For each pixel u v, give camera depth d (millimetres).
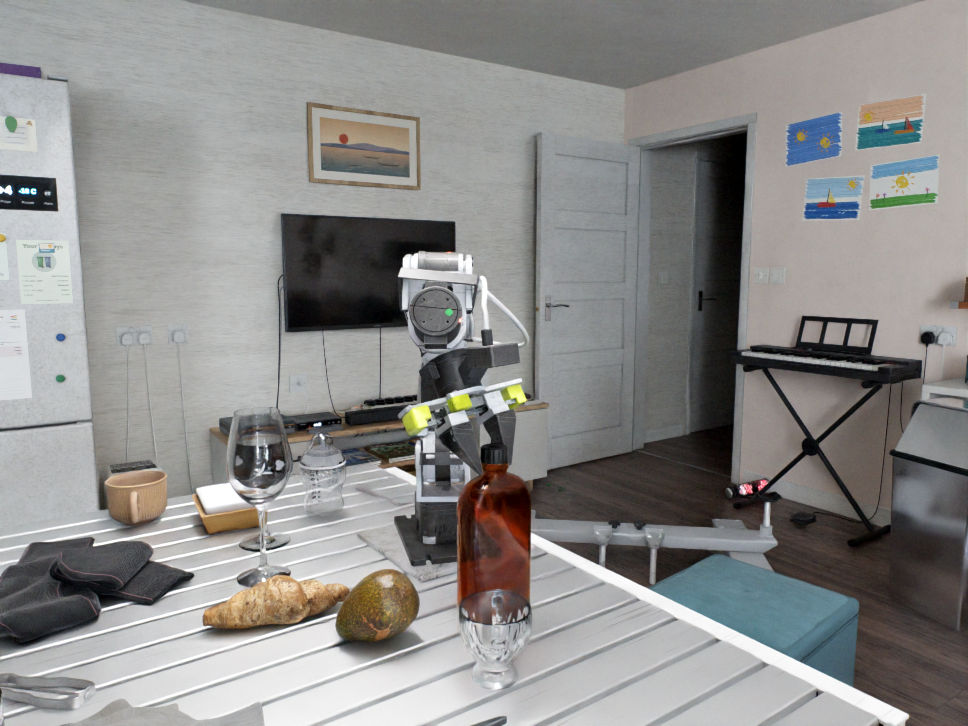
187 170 3138
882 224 3266
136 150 3017
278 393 3409
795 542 3162
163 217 3104
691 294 5100
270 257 3386
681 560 2966
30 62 2777
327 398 3626
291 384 3495
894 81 3178
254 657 742
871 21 3242
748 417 3945
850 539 3119
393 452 3496
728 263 5344
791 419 3724
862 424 3410
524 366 4327
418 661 735
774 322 3767
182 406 3233
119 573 867
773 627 1656
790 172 3629
